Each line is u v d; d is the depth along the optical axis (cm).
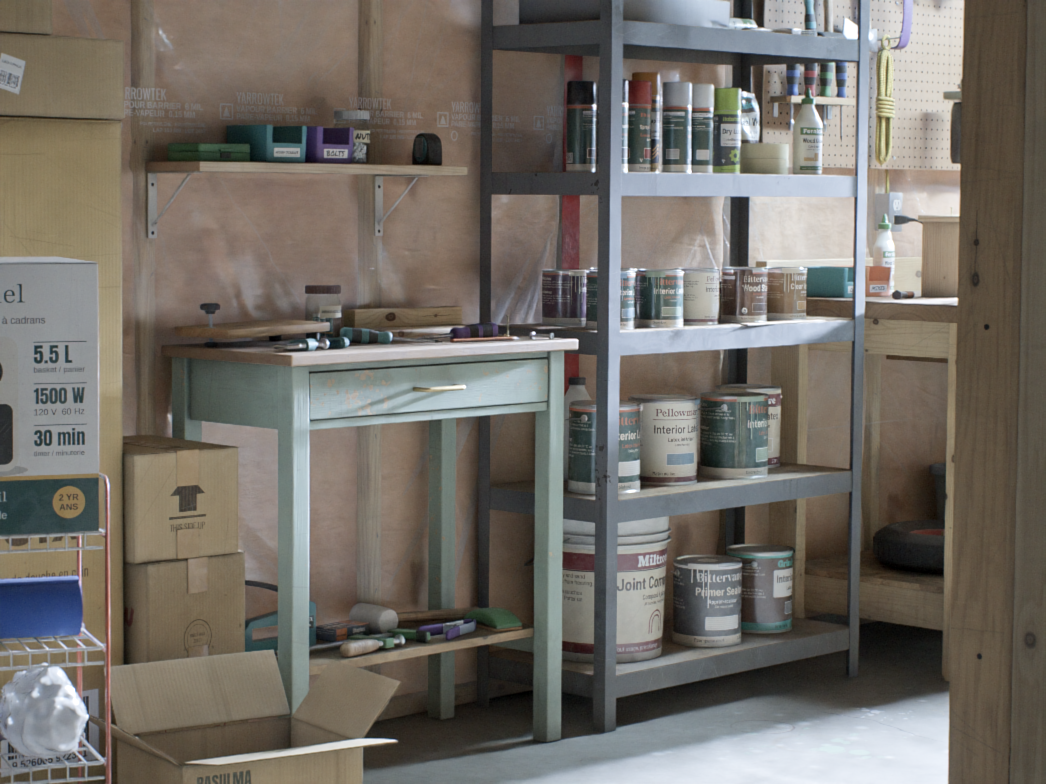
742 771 499.8
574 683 540.4
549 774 496.0
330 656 491.2
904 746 523.6
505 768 500.9
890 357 652.5
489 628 521.4
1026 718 217.8
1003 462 313.3
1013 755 219.0
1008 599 218.9
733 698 572.1
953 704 320.4
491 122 549.1
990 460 314.7
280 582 472.4
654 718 549.7
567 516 539.3
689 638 571.5
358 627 511.1
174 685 448.0
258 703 455.0
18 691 388.0
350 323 521.6
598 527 532.9
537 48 562.6
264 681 457.7
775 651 576.3
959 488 318.1
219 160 484.9
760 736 532.2
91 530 383.4
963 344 316.6
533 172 541.7
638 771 499.2
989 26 311.6
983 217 313.6
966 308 316.0
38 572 438.1
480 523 557.7
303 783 430.2
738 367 620.5
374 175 533.3
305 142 498.4
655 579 553.3
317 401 472.4
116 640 451.3
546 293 554.2
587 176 530.4
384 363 484.9
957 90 681.9
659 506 543.6
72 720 385.9
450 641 508.6
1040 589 216.2
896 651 632.7
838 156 644.9
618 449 532.4
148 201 489.9
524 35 541.1
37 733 383.9
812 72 624.9
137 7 487.1
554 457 520.3
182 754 445.4
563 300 552.1
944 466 670.1
